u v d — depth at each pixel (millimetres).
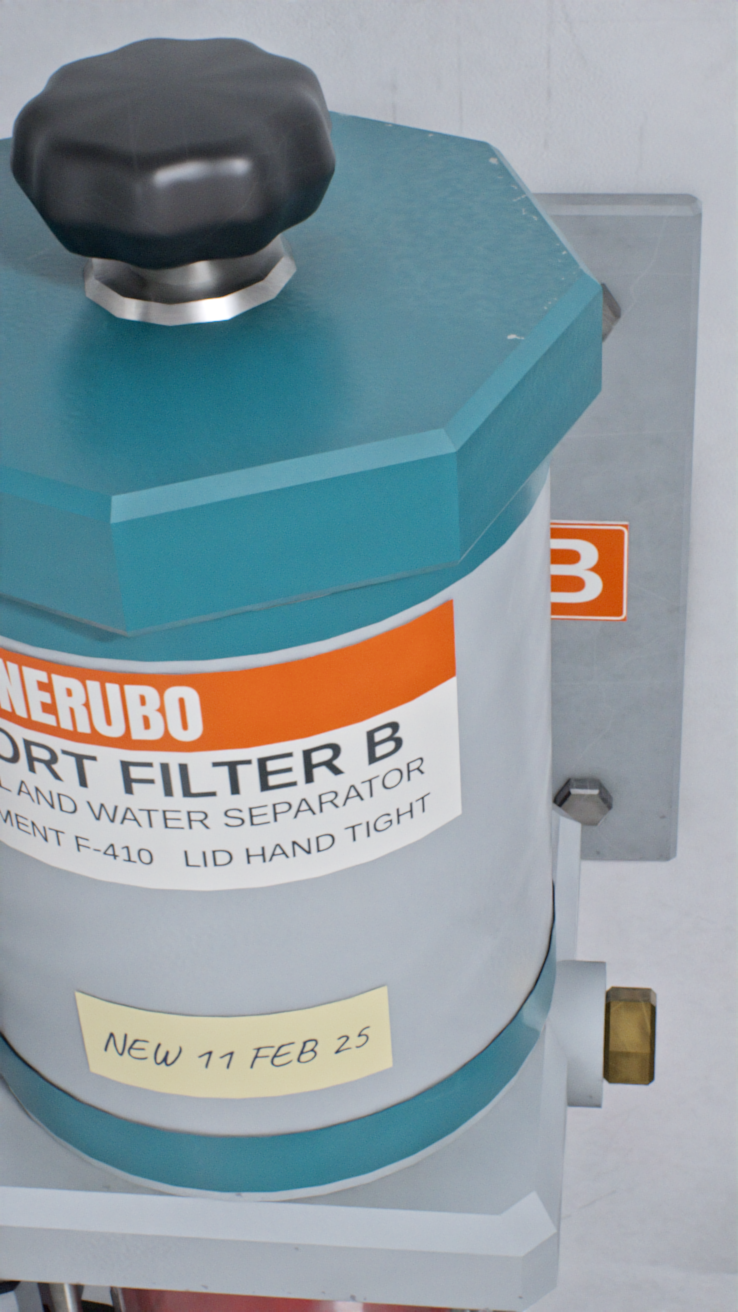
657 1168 732
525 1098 511
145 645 398
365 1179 494
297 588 390
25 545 385
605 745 611
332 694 411
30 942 464
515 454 405
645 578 576
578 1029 529
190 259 399
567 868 572
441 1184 494
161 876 433
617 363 539
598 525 567
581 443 553
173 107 399
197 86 404
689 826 640
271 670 403
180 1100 474
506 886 475
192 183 389
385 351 402
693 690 609
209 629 396
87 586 383
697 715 615
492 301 413
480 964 478
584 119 512
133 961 451
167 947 446
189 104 399
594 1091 532
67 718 414
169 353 405
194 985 451
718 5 493
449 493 387
